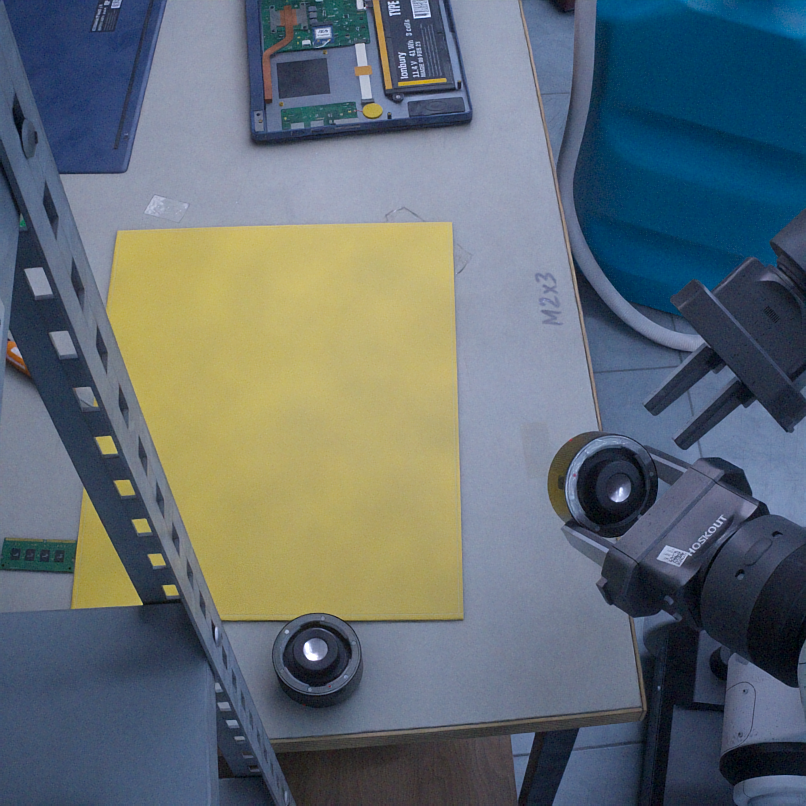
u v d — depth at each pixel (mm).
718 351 880
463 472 1175
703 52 1662
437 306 1259
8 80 339
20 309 452
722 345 879
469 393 1215
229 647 739
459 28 1450
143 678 658
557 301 1263
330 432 1194
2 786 629
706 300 890
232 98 1403
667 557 835
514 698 1071
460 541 1139
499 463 1179
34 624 673
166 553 552
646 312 2170
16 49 348
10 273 345
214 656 672
